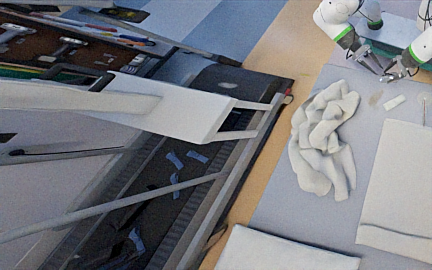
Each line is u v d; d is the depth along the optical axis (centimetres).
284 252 61.9
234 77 133.9
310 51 171.0
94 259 86.4
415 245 66.3
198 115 89.5
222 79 133.0
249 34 180.0
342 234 70.7
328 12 50.1
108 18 89.9
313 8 198.4
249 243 63.0
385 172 80.7
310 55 168.9
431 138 87.6
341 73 104.9
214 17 190.4
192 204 99.2
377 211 73.9
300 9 197.5
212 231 102.0
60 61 107.7
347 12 50.4
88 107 72.0
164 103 92.2
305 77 157.8
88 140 107.9
